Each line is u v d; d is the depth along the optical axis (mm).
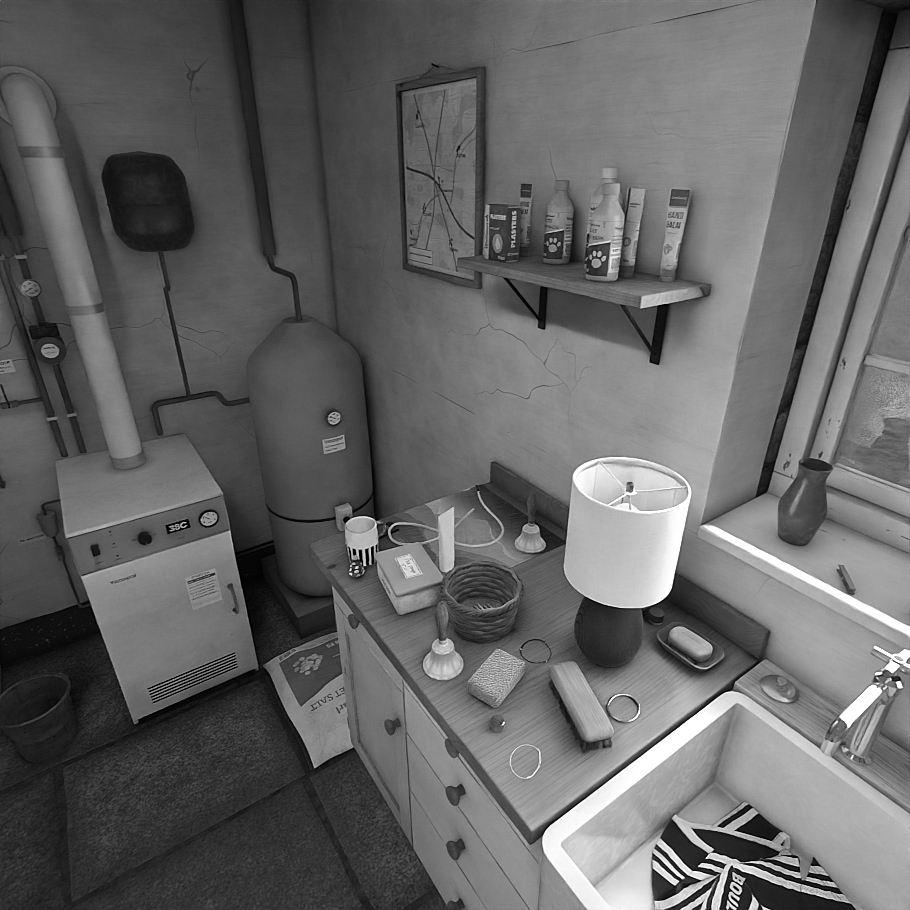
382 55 1797
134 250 2097
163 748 2038
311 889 1640
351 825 1800
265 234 2269
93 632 2530
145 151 2010
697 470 1229
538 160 1380
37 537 2265
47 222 1707
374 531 1457
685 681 1149
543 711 1086
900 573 1101
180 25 1936
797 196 1007
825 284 1162
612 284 1090
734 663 1191
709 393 1161
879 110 1021
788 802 1078
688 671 1172
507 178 1485
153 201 1853
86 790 1902
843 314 1149
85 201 1969
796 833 1079
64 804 1862
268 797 1882
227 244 2260
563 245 1286
